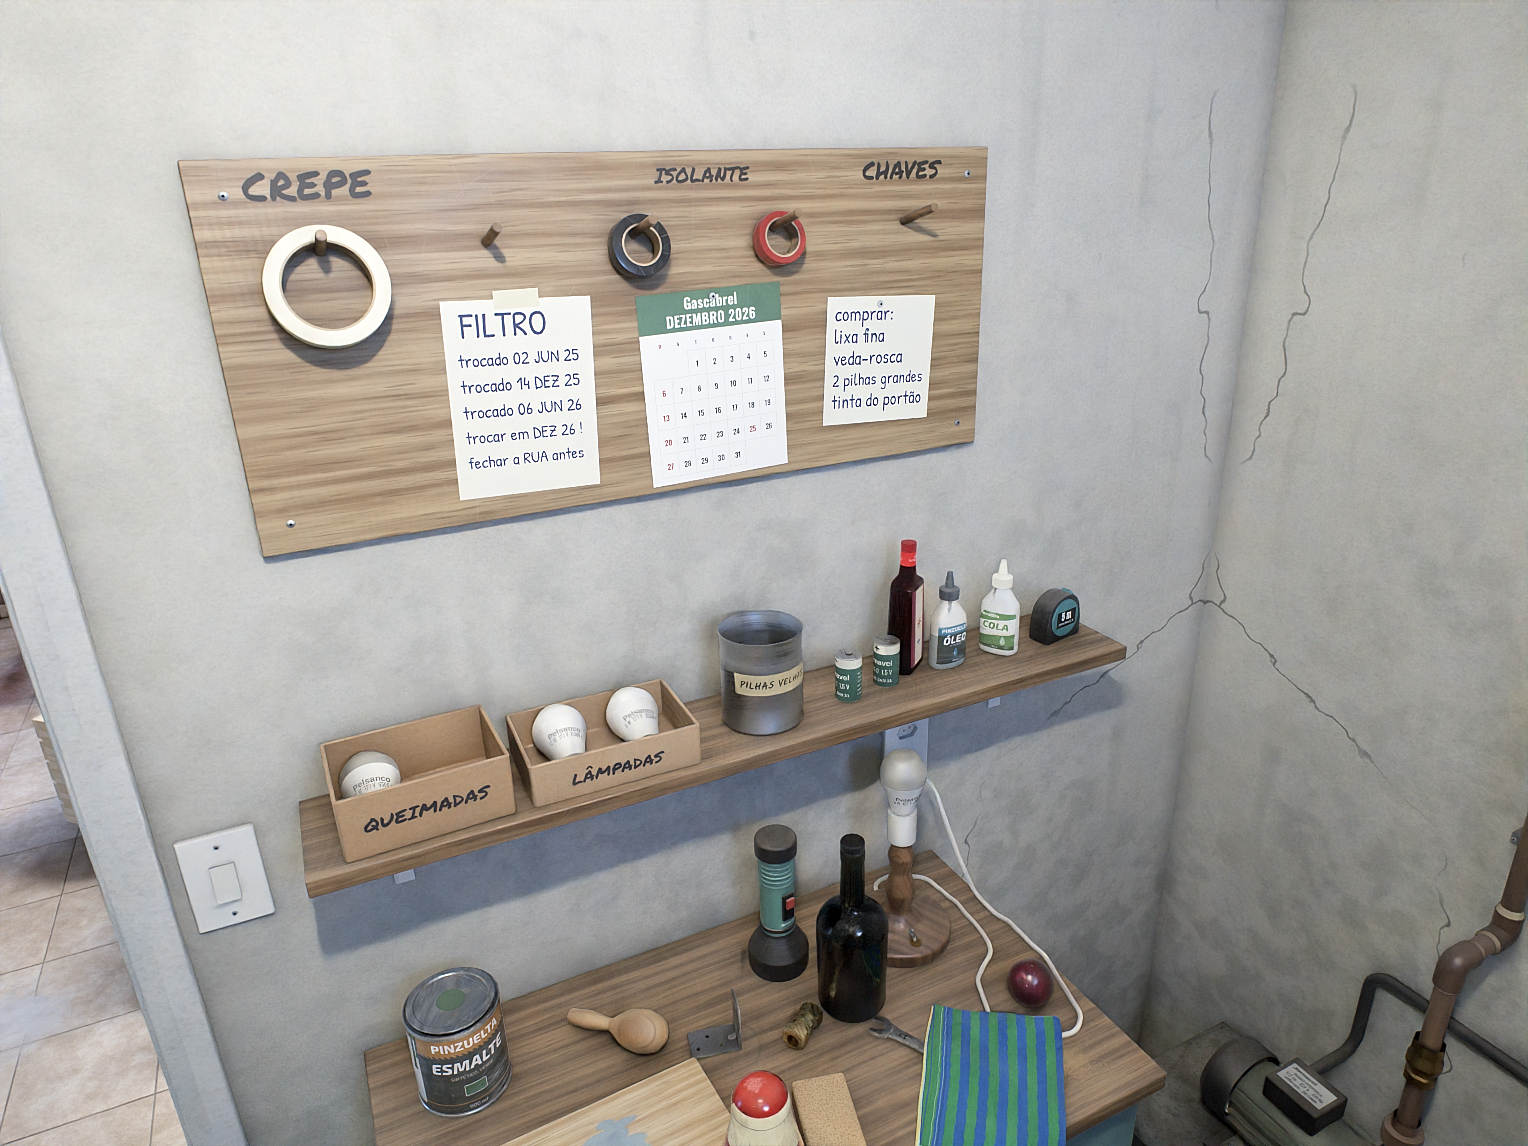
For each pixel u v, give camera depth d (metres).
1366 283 1.296
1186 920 1.807
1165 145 1.305
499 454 1.024
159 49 0.809
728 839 1.343
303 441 0.938
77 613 0.896
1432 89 1.179
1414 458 1.282
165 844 1.013
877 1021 1.206
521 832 1.018
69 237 0.822
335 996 1.154
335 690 1.042
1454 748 1.302
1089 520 1.459
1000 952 1.313
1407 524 1.306
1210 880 1.737
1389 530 1.330
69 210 0.816
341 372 0.934
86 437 0.872
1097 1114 1.086
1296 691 1.508
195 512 0.930
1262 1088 1.469
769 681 1.132
